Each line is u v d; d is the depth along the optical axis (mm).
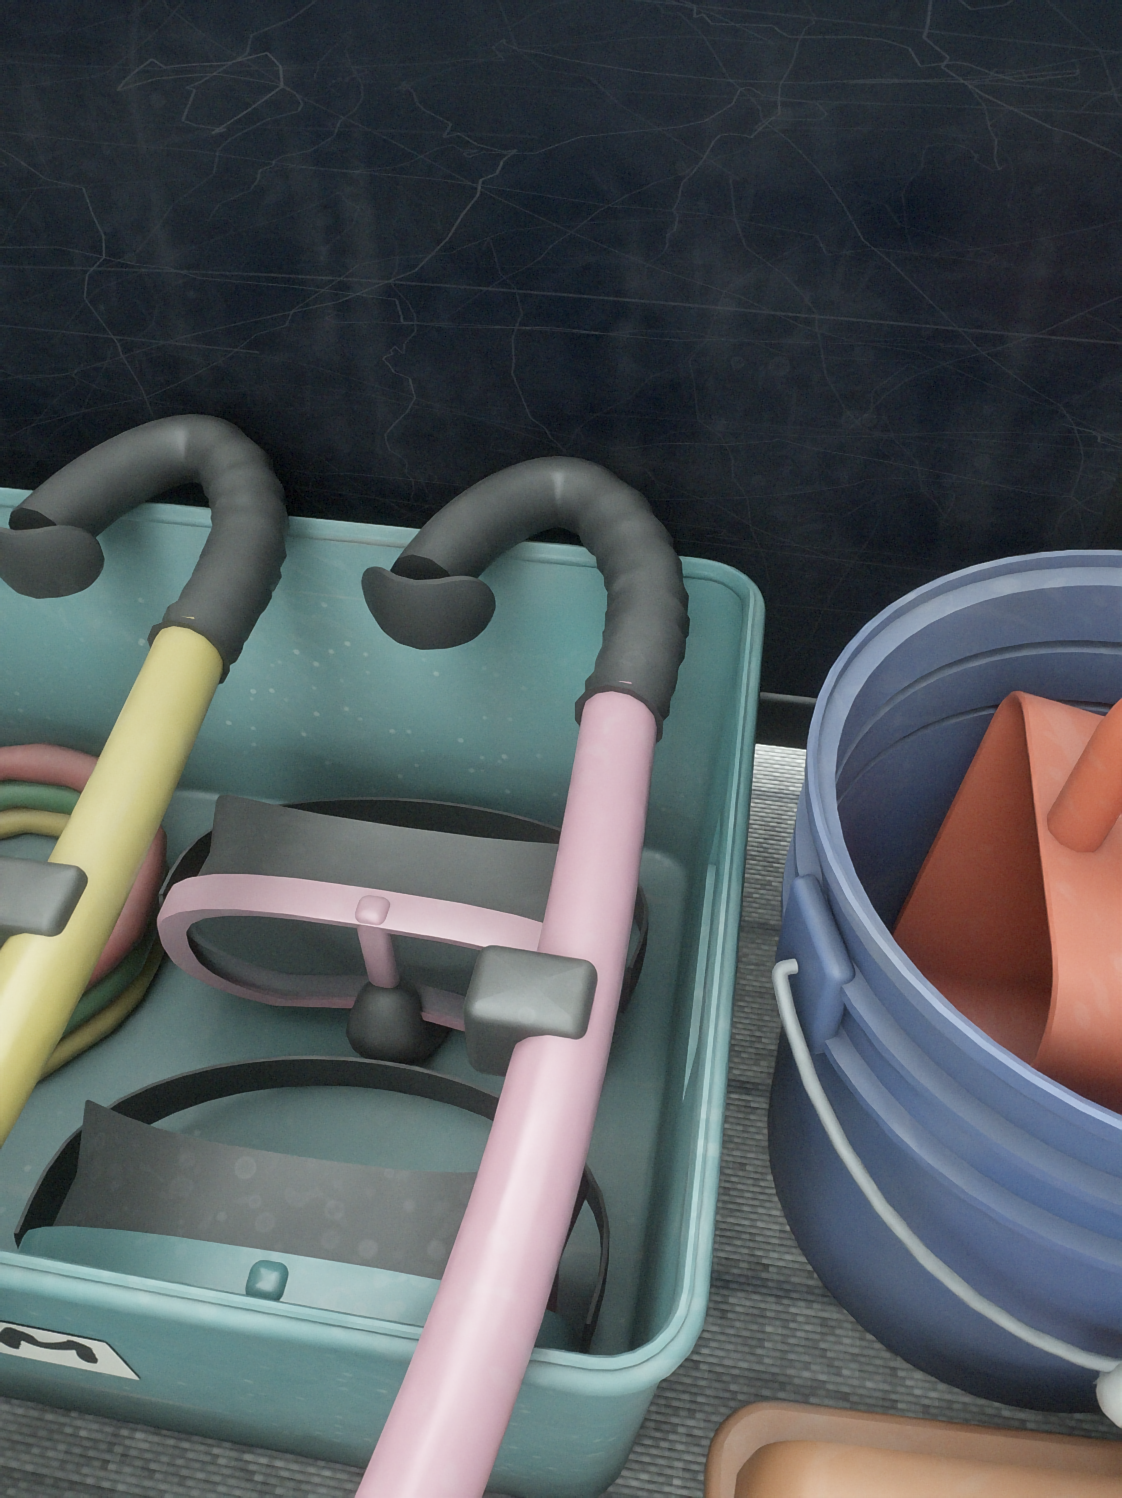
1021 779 419
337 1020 509
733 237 415
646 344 447
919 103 376
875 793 433
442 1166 467
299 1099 485
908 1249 336
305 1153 470
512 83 391
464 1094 468
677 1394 417
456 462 496
